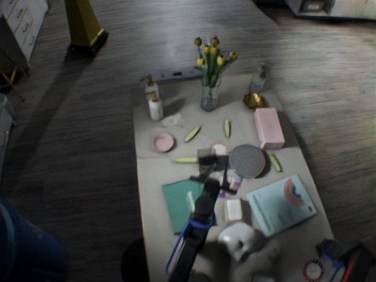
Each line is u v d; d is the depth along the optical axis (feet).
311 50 9.514
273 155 4.149
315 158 7.033
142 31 9.869
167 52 9.186
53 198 6.321
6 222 3.601
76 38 8.718
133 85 8.334
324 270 3.205
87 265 5.506
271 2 11.253
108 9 10.827
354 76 8.866
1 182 6.482
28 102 7.993
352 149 7.198
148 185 3.864
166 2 11.065
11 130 7.403
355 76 8.870
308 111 7.899
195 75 5.720
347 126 7.636
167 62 8.906
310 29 10.295
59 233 5.859
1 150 6.437
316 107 7.995
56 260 4.986
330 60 9.262
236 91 4.839
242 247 3.334
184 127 4.404
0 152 6.373
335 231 5.949
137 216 6.165
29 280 3.961
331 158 7.036
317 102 8.107
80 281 5.304
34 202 6.237
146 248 3.387
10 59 7.586
